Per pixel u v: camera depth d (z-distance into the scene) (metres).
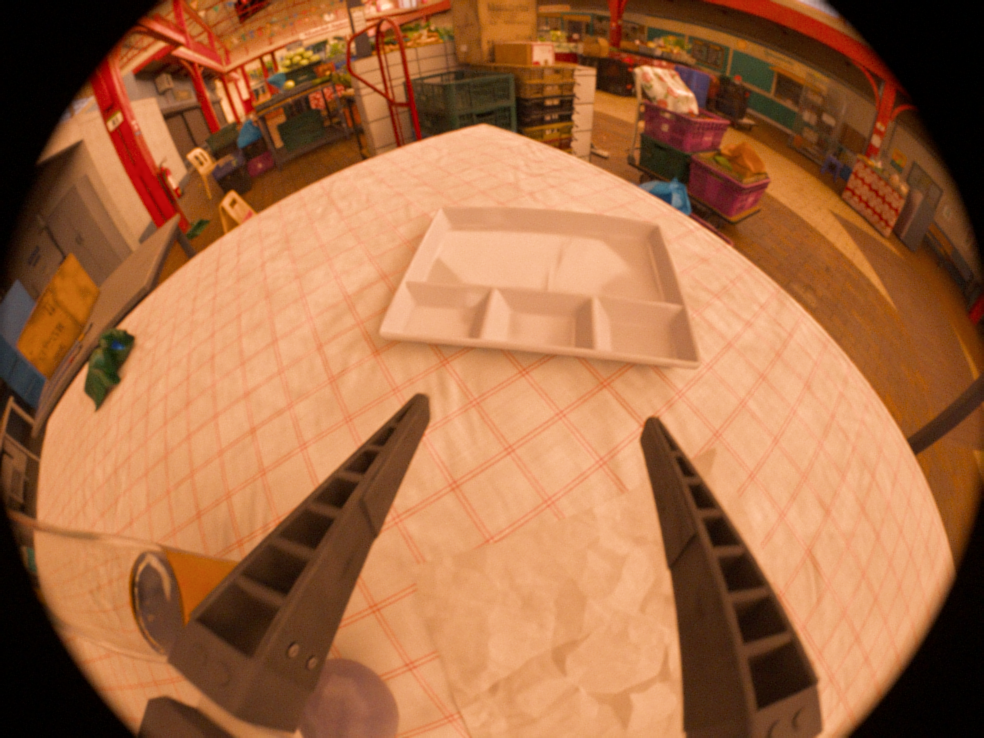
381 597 0.167
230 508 0.195
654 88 1.389
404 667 0.142
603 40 3.583
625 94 4.104
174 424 0.238
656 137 1.608
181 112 4.925
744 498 0.179
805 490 0.171
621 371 0.239
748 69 4.549
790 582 0.139
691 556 0.061
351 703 0.094
